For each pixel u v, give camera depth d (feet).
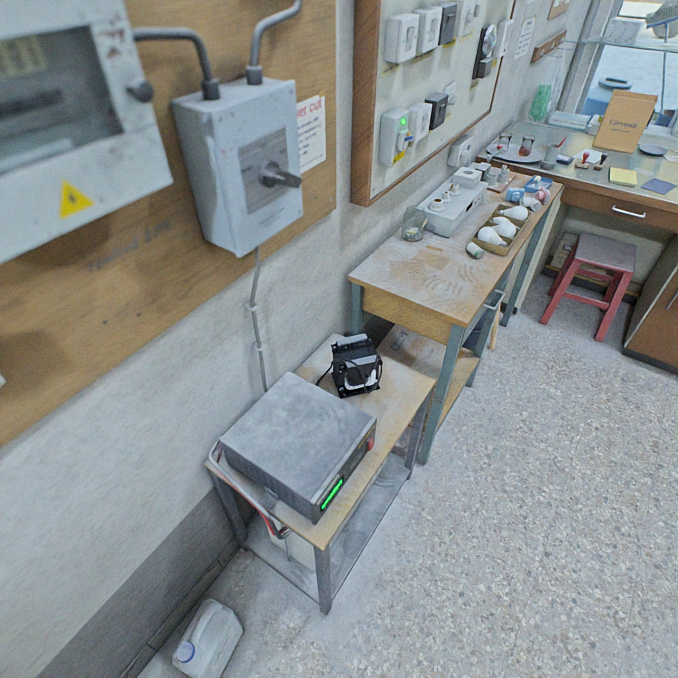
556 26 8.051
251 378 4.028
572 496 5.801
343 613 4.823
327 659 4.526
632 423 6.635
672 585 5.037
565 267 8.231
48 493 2.621
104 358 2.513
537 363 7.511
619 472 6.053
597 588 5.012
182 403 3.338
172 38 1.940
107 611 3.591
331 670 4.460
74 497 2.805
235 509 4.564
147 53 2.036
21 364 2.121
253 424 3.696
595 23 9.793
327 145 3.500
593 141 7.119
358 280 4.659
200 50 2.062
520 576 5.099
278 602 4.897
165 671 4.449
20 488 2.446
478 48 4.911
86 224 2.115
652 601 4.919
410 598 4.931
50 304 2.123
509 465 6.123
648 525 5.530
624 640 4.654
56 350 2.245
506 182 6.223
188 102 2.189
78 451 2.685
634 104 6.551
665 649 4.599
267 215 2.714
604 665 4.499
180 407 3.337
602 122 6.881
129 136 1.756
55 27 1.411
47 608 2.998
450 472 6.043
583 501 5.752
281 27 2.636
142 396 2.955
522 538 5.409
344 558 4.956
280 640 4.642
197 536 4.356
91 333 2.377
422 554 5.270
